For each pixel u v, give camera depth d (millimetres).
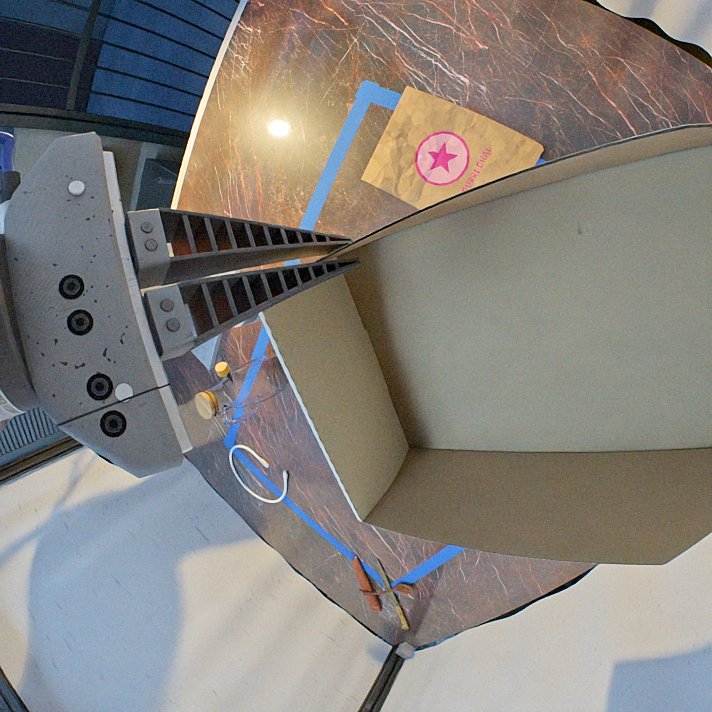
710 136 72
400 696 652
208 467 1040
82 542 699
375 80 460
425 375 272
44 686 378
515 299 204
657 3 203
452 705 477
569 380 204
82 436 78
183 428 109
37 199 75
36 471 766
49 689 379
